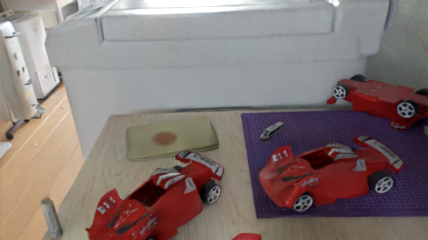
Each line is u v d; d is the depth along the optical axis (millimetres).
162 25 576
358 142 426
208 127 524
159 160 468
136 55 599
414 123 520
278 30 578
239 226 361
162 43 590
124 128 547
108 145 506
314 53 595
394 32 726
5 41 1913
